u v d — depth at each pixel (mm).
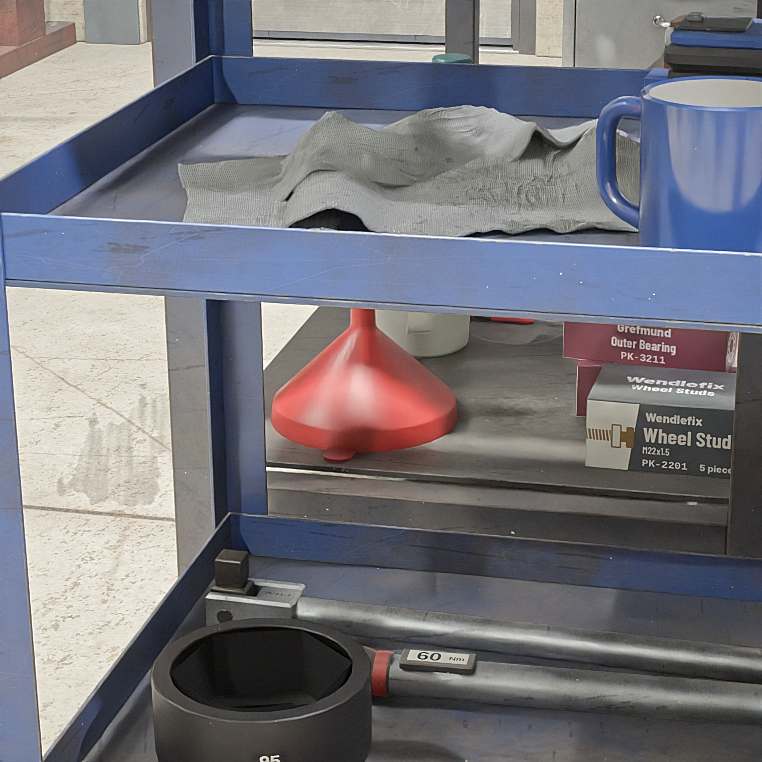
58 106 3798
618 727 1273
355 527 1498
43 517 1933
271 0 4393
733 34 1153
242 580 1393
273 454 1630
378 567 1505
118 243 978
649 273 920
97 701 1257
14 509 1041
